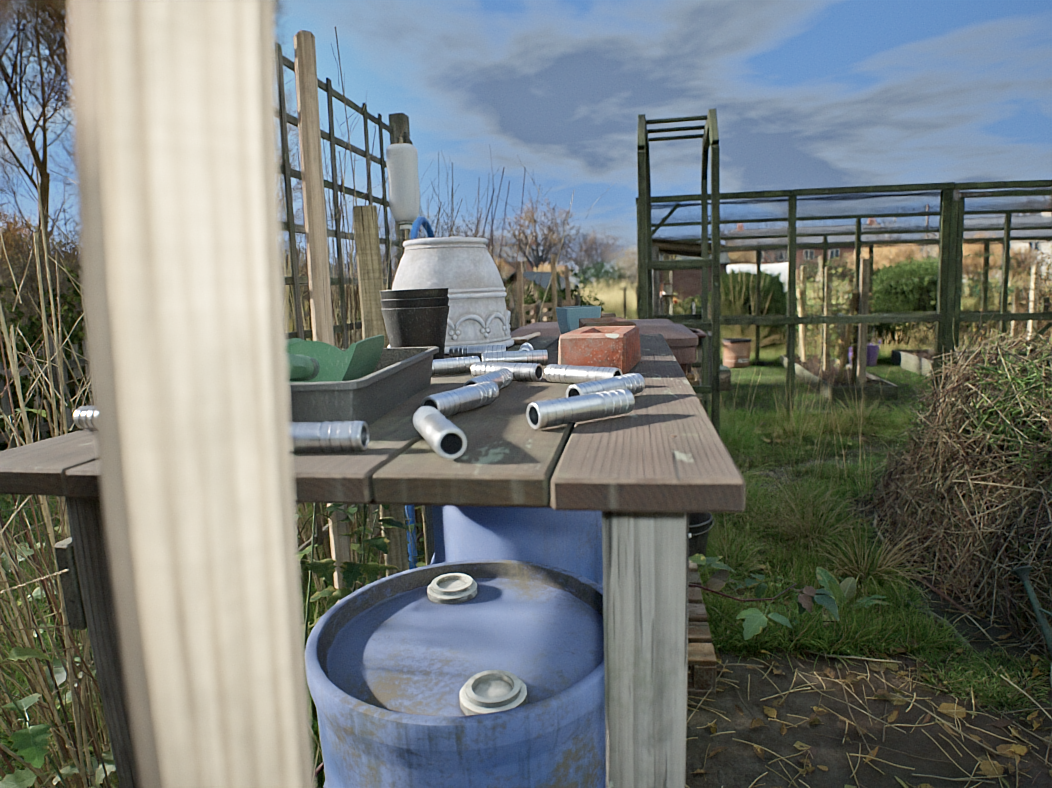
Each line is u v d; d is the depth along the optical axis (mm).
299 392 627
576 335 974
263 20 205
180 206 188
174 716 206
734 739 1798
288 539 231
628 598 574
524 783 781
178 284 189
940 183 5348
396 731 755
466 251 1439
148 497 196
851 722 1843
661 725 588
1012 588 2287
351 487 501
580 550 1284
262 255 208
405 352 983
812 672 2118
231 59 194
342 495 503
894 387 6748
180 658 203
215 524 204
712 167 3654
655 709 586
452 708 817
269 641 222
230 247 200
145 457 194
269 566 220
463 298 1412
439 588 1111
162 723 206
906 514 3187
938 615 2429
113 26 177
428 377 951
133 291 187
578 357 972
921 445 3199
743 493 449
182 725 207
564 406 628
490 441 591
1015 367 2585
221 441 204
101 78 178
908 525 2935
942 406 2959
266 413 214
